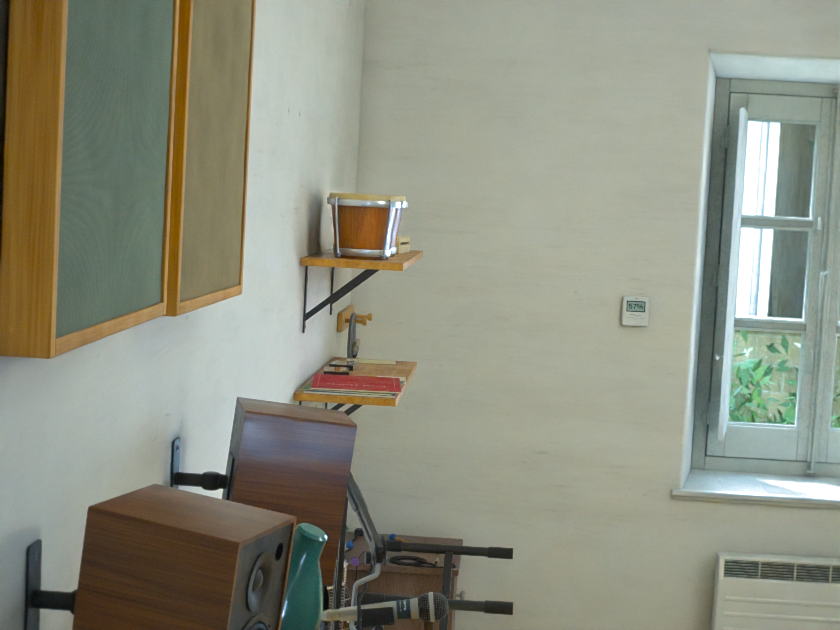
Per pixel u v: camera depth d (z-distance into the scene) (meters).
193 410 2.811
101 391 2.154
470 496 5.573
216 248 2.574
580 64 5.447
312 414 2.661
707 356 5.930
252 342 3.429
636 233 5.477
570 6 5.436
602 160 5.466
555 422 5.538
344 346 5.418
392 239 4.452
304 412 2.670
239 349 3.265
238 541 1.728
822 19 5.390
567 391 5.528
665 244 5.474
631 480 5.537
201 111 2.377
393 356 5.554
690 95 5.434
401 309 5.541
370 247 4.204
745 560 5.430
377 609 2.864
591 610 5.577
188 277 2.362
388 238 4.241
